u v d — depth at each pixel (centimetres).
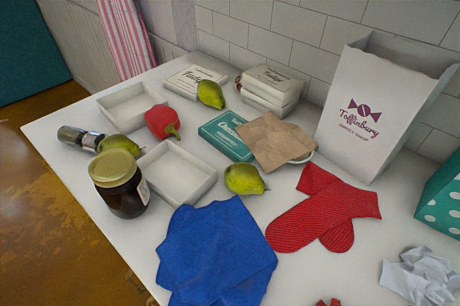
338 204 50.7
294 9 62.8
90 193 53.3
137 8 110.1
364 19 53.8
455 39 45.8
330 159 59.2
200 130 63.1
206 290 37.8
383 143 47.4
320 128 56.9
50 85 234.5
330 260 44.5
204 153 61.0
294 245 45.6
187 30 95.6
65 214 152.1
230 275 41.0
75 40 185.0
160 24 105.1
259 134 60.1
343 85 47.7
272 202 52.1
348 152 54.4
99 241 141.2
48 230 145.4
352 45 44.8
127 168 41.6
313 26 61.9
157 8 100.7
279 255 45.0
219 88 68.8
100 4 114.6
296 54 69.1
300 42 66.5
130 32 111.3
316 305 39.9
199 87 68.8
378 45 48.1
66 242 140.8
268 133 60.0
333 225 47.7
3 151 185.8
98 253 136.8
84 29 162.0
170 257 43.3
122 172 41.1
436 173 52.3
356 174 55.6
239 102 74.4
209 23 84.9
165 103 67.6
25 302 121.3
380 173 57.0
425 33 48.2
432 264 40.3
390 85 41.4
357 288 41.5
